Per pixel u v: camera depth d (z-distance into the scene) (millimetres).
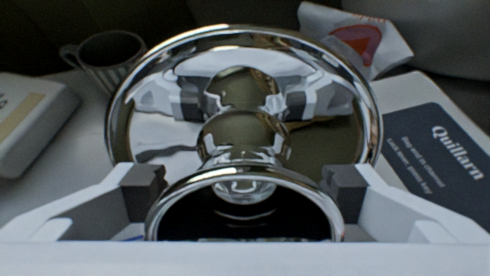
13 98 345
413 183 190
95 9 478
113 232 83
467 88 346
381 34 330
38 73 567
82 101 401
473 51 298
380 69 312
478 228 64
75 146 360
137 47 373
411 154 202
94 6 473
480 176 193
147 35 558
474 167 196
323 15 342
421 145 206
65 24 488
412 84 239
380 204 79
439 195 186
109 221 81
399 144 207
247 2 446
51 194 325
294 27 411
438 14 283
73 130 374
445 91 344
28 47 508
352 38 353
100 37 354
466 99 337
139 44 360
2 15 446
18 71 549
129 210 86
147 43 576
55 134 371
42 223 64
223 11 433
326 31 363
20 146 321
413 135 211
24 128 322
